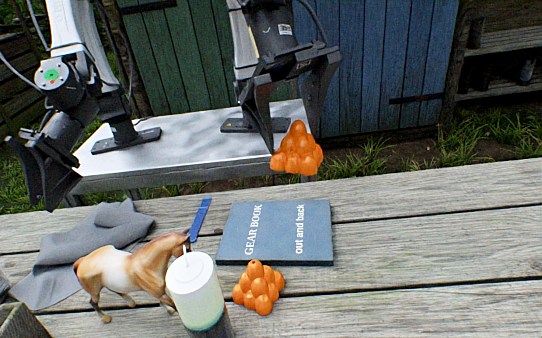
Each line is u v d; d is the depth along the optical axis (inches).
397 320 17.20
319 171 81.26
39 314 21.30
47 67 21.39
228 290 20.31
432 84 76.40
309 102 17.71
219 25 70.72
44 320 20.51
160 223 26.63
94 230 26.07
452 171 26.50
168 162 31.36
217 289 14.88
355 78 76.10
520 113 89.47
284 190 27.76
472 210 22.94
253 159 30.01
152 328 18.94
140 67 76.04
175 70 76.16
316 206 24.63
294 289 19.67
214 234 24.84
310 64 15.50
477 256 19.66
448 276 18.85
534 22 94.14
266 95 14.92
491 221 21.70
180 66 75.67
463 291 17.97
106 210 26.74
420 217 22.93
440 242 20.91
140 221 25.21
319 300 18.82
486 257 19.51
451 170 26.62
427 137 86.63
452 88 77.85
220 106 80.65
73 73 23.23
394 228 22.45
